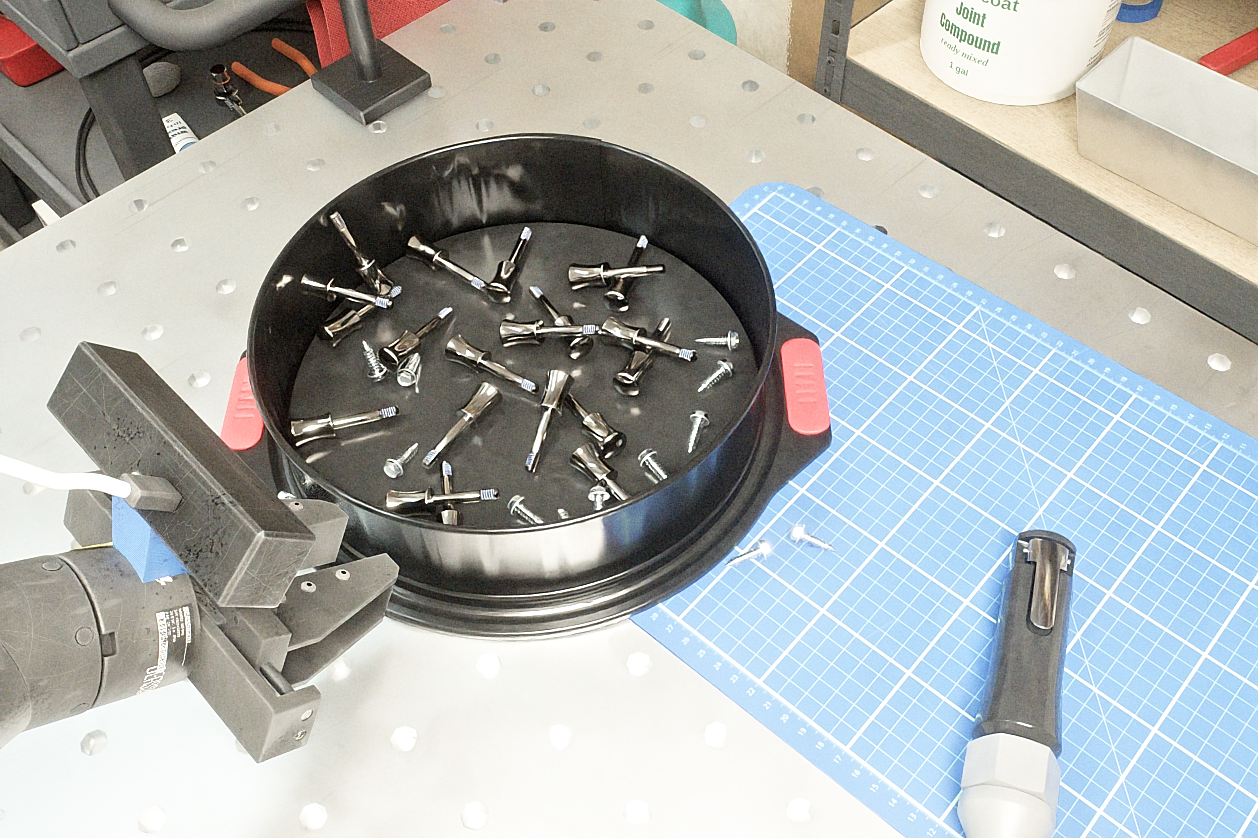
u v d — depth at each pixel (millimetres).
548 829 538
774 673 577
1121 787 541
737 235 655
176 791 551
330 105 839
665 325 687
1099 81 1159
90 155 1310
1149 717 560
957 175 783
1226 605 593
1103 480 638
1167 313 709
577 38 878
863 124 815
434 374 677
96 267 751
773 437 657
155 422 419
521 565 570
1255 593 597
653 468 629
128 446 424
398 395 669
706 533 621
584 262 726
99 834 541
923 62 1287
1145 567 607
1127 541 616
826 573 609
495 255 731
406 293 715
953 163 1270
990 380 680
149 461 417
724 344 679
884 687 572
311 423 643
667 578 606
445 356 674
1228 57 1242
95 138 1326
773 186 778
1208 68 1138
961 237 750
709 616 596
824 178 784
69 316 727
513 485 631
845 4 1248
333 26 899
